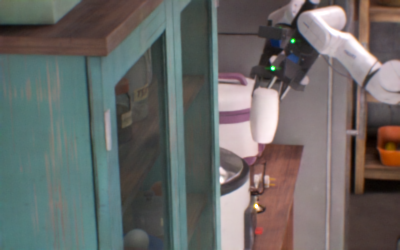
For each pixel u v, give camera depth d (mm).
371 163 4803
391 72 2407
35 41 1244
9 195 1334
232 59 3423
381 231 4410
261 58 2787
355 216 4568
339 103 3406
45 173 1314
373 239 4336
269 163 3240
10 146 1310
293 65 2541
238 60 3421
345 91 3391
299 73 2635
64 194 1319
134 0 1432
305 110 3436
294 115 3449
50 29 1276
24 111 1290
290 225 3468
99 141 1286
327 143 3484
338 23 2565
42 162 1309
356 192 4808
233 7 3363
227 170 2493
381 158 4770
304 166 3503
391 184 4914
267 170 3182
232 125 3097
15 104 1289
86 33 1251
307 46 2565
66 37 1236
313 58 2598
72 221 1330
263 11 3350
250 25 3373
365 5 4508
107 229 1326
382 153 4743
